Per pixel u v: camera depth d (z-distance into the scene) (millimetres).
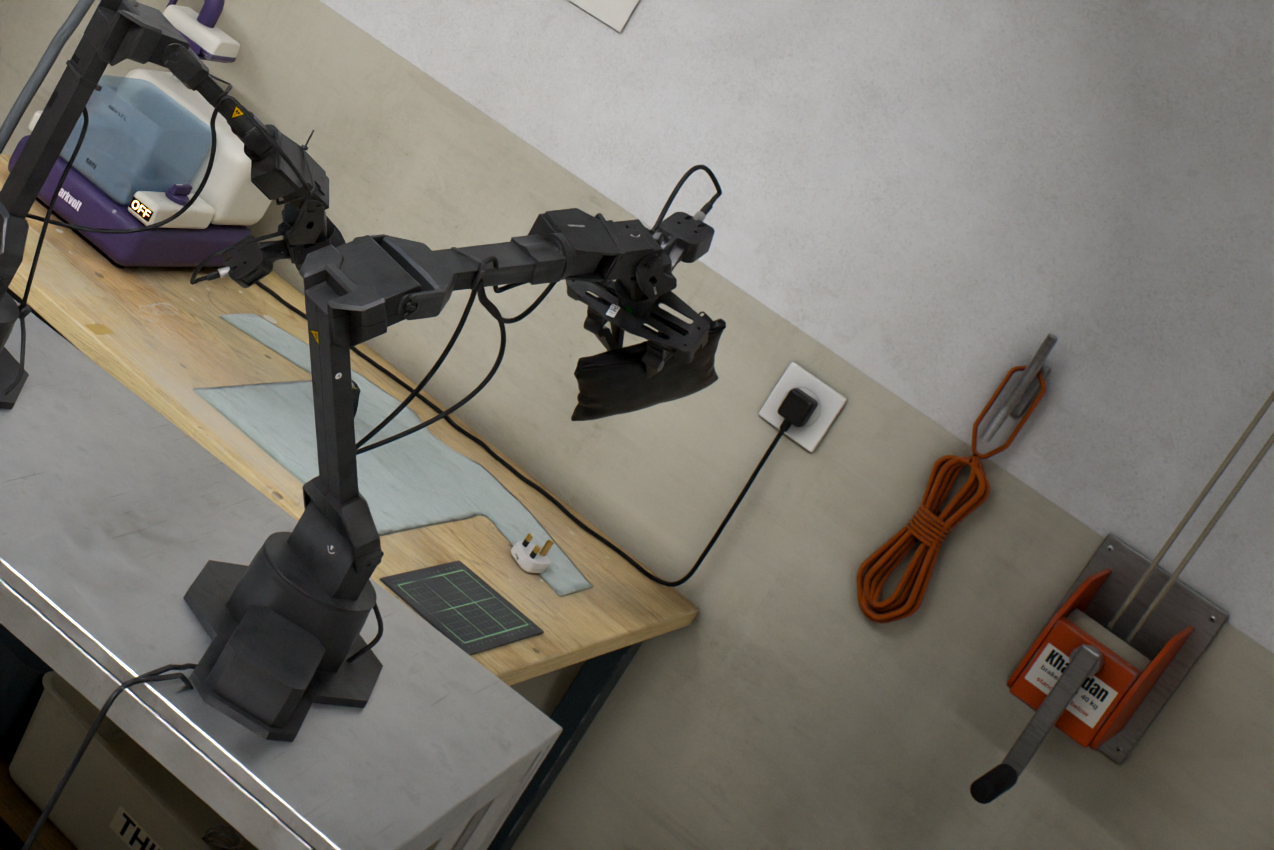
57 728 2753
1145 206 2483
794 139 2731
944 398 2599
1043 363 2536
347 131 3120
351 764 1958
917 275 2629
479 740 2116
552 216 2059
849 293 2676
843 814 2633
